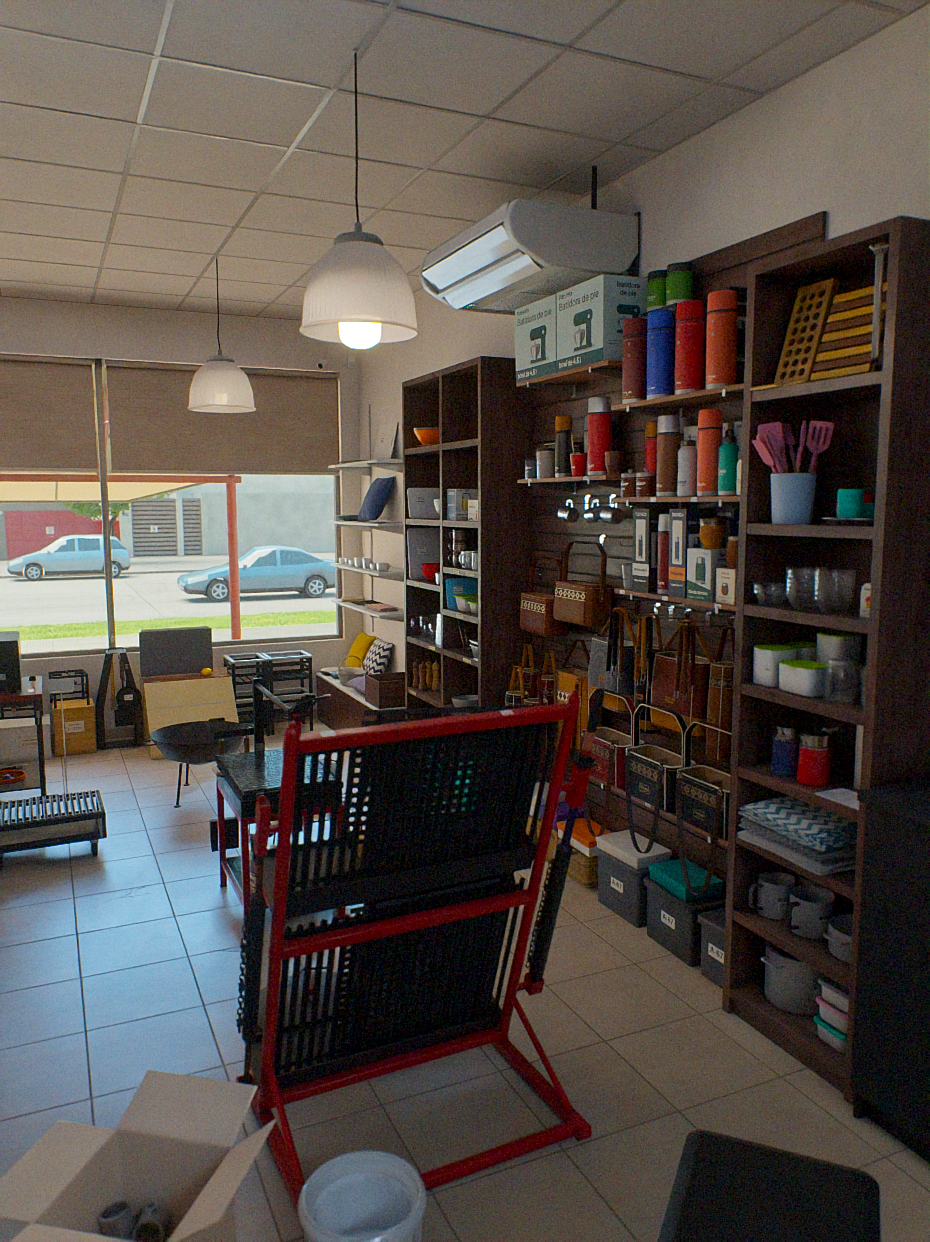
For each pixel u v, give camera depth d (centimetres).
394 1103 280.9
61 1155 213.5
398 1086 289.0
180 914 410.4
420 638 591.1
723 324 325.9
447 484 538.1
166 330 700.1
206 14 277.3
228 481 1006.9
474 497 531.2
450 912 269.0
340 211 465.0
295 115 349.7
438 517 596.0
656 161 392.2
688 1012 330.5
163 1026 322.5
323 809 237.1
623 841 412.4
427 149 383.7
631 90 329.3
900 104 282.6
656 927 382.1
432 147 381.5
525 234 380.9
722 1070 296.8
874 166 292.4
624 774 392.7
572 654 473.7
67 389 678.0
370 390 739.8
